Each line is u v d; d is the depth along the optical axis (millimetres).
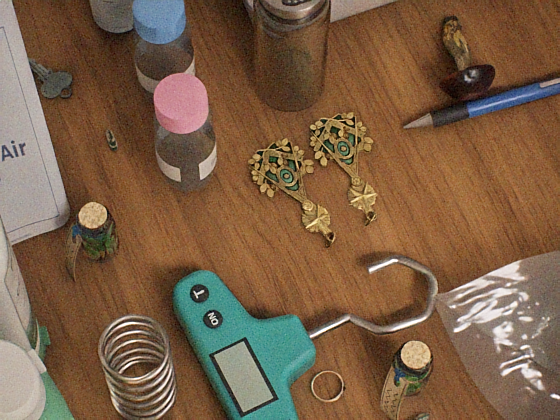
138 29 935
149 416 927
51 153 893
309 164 994
